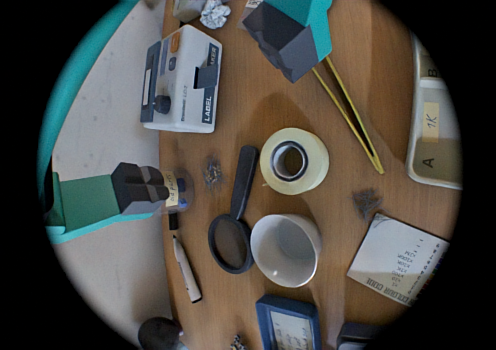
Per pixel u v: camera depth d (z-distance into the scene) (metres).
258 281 0.196
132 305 0.296
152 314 0.324
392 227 0.120
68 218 0.052
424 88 0.102
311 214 0.158
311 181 0.138
